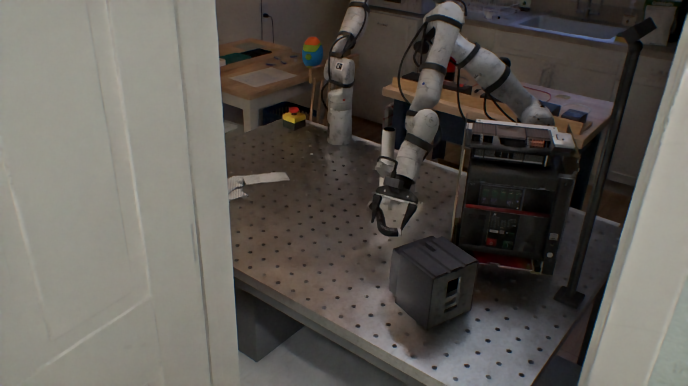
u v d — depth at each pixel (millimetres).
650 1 3228
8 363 889
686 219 579
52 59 816
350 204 1893
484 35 3785
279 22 3940
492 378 1251
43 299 911
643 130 3409
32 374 932
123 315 1062
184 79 1066
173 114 1029
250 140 2319
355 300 1464
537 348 1340
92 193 933
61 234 905
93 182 929
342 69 2165
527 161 1491
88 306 989
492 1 4274
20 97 792
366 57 4355
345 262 1607
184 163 1140
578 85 3540
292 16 4022
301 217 1810
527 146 1499
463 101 2344
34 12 777
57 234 899
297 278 1535
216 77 1145
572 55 3500
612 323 666
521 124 1638
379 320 1401
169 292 1148
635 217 624
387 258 1631
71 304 958
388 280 1542
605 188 3744
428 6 4148
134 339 1102
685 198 572
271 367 1971
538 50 3611
